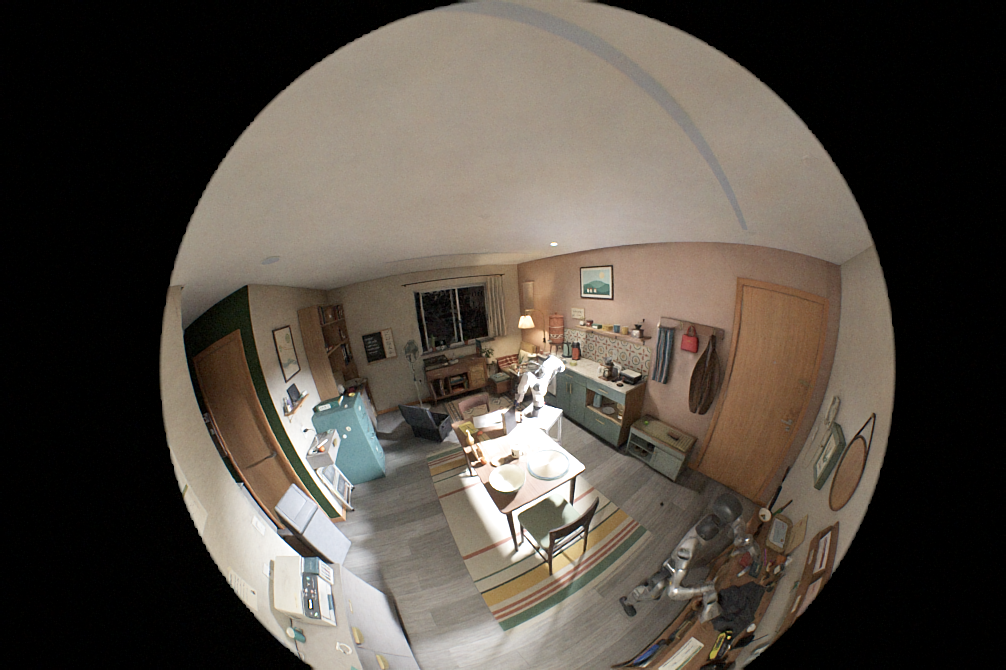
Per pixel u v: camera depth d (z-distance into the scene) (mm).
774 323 1085
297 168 200
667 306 2053
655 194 776
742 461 1480
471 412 3754
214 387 507
